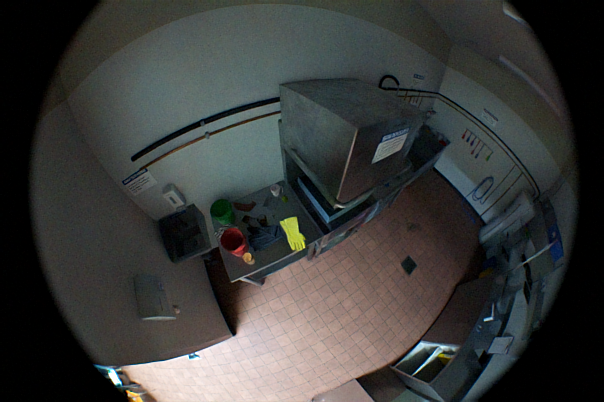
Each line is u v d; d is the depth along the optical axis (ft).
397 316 4.393
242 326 4.276
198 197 3.954
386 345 3.578
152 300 1.494
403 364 2.533
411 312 4.377
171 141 2.548
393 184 5.306
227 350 3.421
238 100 2.872
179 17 0.994
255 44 2.162
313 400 1.896
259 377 2.749
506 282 1.565
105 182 1.589
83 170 0.889
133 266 1.735
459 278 4.824
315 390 2.403
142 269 1.981
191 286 3.656
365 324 4.380
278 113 3.501
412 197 8.455
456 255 5.727
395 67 4.172
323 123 2.140
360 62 3.520
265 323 4.475
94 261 0.725
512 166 3.756
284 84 2.774
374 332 4.087
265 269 5.296
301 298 5.239
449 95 6.516
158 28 0.897
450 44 4.132
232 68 2.313
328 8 2.012
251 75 2.621
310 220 4.293
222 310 4.493
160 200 3.188
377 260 6.189
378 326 4.241
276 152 4.481
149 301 1.432
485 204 6.322
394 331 3.953
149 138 2.158
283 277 5.793
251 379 2.619
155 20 0.735
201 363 2.635
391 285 5.369
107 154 1.537
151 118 1.955
